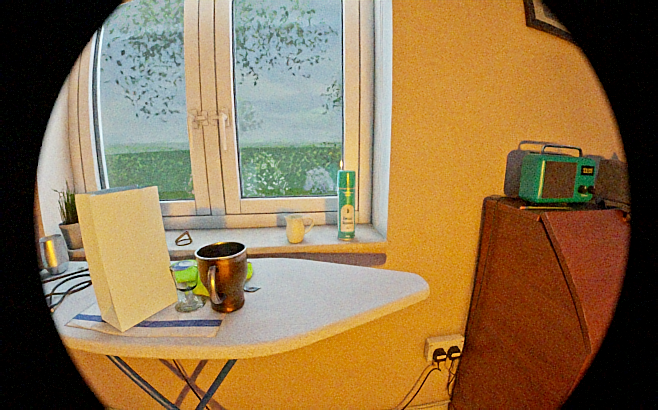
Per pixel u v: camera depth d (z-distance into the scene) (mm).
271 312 496
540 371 594
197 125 893
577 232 586
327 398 987
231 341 413
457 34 725
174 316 472
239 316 482
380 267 874
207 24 821
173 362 884
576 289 513
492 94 777
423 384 1021
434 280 907
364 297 547
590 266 542
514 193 863
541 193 695
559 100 802
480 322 874
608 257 557
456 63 745
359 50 911
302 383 956
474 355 900
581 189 693
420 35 717
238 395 944
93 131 875
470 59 746
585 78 792
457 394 999
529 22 713
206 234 919
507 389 713
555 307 569
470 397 906
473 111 784
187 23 815
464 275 916
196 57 846
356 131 962
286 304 523
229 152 934
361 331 925
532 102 795
